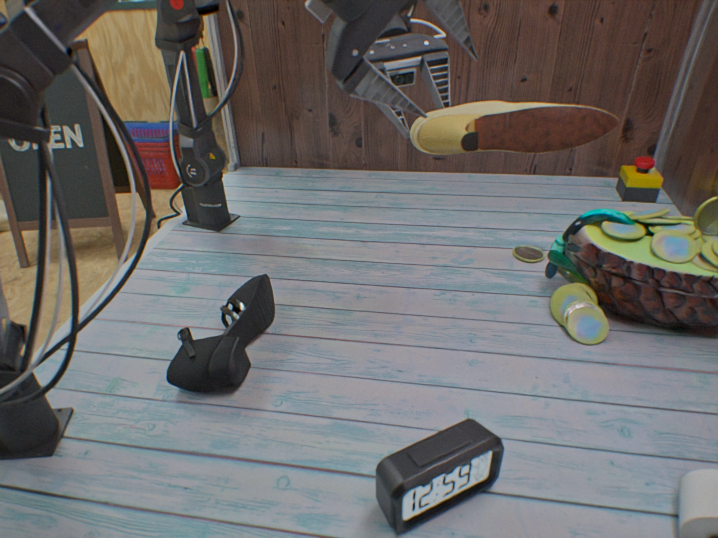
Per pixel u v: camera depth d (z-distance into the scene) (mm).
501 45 1108
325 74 1207
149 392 707
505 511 545
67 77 2154
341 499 563
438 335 781
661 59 1067
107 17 2893
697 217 723
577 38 1073
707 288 673
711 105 967
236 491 577
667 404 653
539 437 620
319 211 1142
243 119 1305
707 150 969
